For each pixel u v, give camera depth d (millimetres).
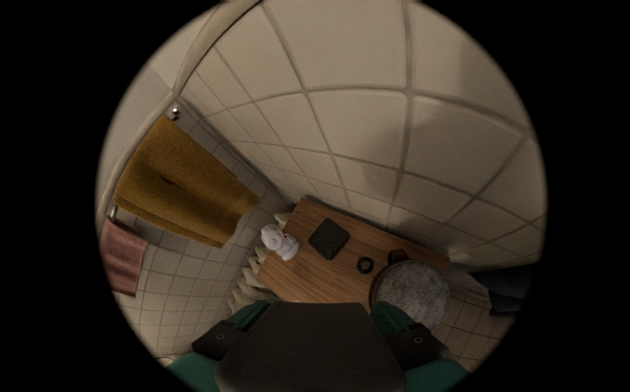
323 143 212
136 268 211
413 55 61
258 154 390
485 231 160
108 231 137
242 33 81
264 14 60
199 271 490
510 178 77
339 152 213
